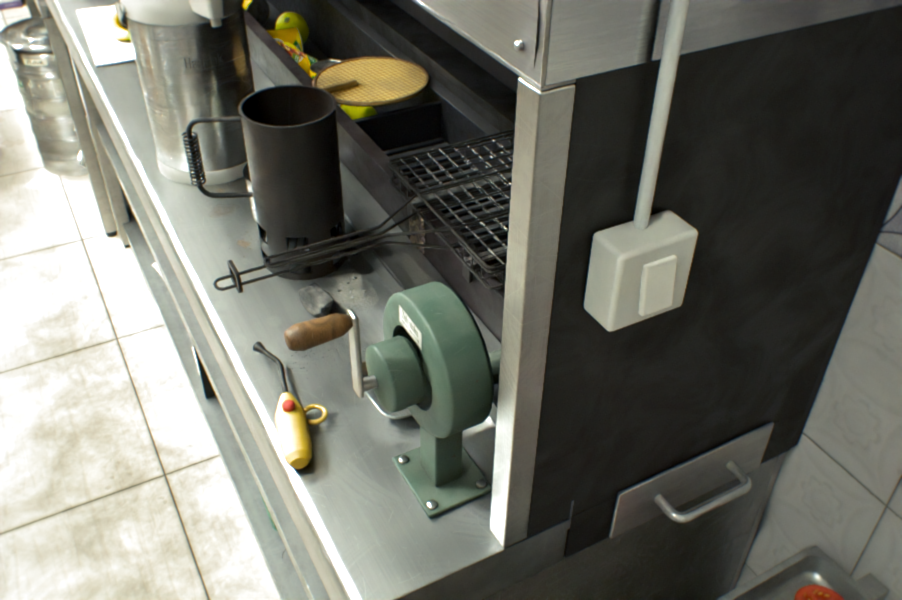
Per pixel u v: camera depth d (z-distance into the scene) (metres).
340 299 1.233
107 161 2.775
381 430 1.035
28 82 3.127
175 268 1.381
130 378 2.471
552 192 0.642
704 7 0.613
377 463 0.994
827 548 1.136
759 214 0.789
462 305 0.832
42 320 2.669
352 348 0.817
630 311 0.705
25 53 3.056
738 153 0.724
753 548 1.279
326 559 0.901
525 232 0.659
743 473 1.019
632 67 0.612
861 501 1.057
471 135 1.494
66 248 2.975
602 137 0.637
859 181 0.839
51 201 3.213
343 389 1.089
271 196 1.184
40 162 3.442
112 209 3.077
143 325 2.657
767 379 0.978
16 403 2.387
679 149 0.685
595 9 0.567
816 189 0.811
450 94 1.533
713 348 0.882
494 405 1.031
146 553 2.009
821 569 1.051
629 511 0.981
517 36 0.593
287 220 1.203
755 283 0.852
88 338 2.606
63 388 2.435
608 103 0.620
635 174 0.677
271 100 1.215
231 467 2.088
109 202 2.953
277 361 1.101
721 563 1.236
